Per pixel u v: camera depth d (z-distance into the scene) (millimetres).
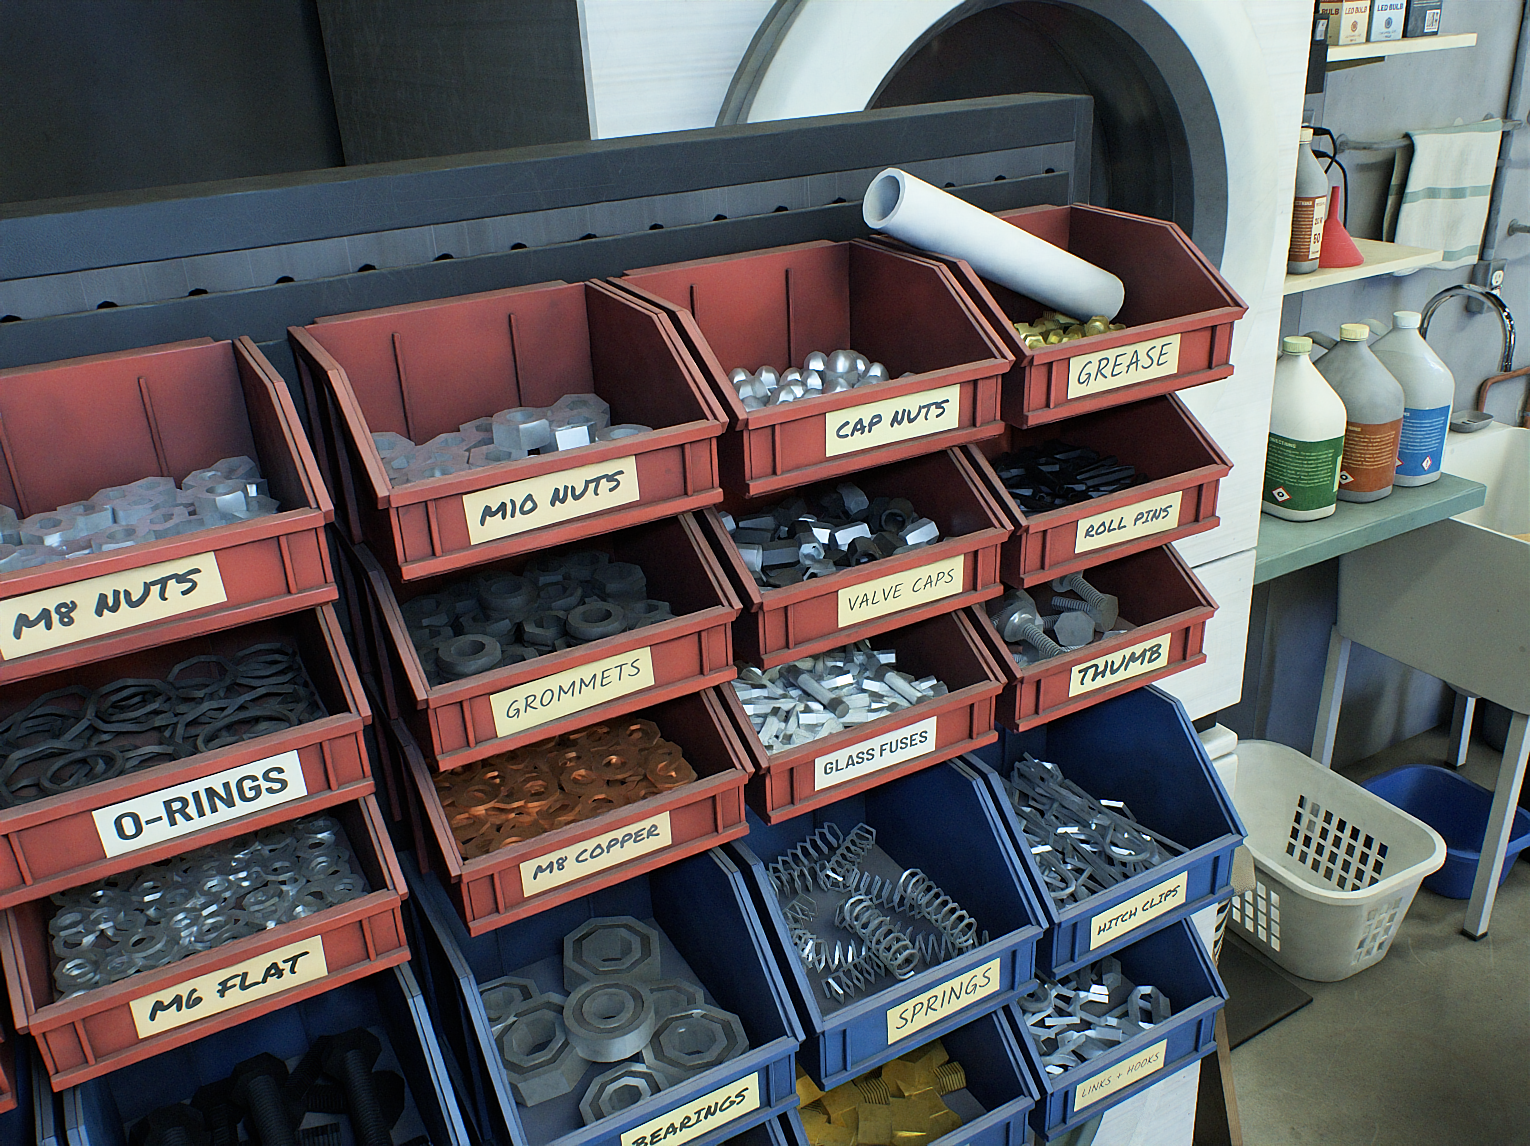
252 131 1574
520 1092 452
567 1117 453
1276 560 2094
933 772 525
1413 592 2566
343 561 416
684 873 496
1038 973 613
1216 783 537
